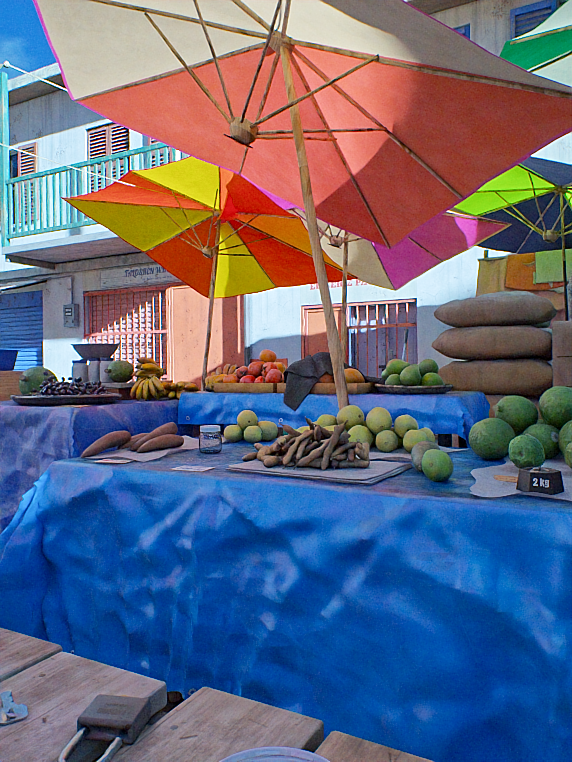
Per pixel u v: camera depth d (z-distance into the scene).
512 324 3.599
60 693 0.514
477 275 6.523
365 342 7.312
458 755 1.275
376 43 2.112
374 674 1.398
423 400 2.349
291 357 7.630
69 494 1.854
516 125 2.050
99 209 5.620
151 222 5.796
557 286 5.502
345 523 1.437
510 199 5.322
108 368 3.009
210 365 8.293
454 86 2.102
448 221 4.789
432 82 2.165
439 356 6.735
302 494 1.522
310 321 7.538
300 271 5.932
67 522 1.895
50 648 0.599
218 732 0.458
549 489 1.375
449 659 1.289
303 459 1.674
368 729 1.383
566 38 2.958
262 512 1.538
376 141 2.758
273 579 1.534
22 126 9.965
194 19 2.505
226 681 1.596
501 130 2.119
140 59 2.836
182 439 2.289
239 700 0.501
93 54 2.838
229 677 1.588
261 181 3.484
